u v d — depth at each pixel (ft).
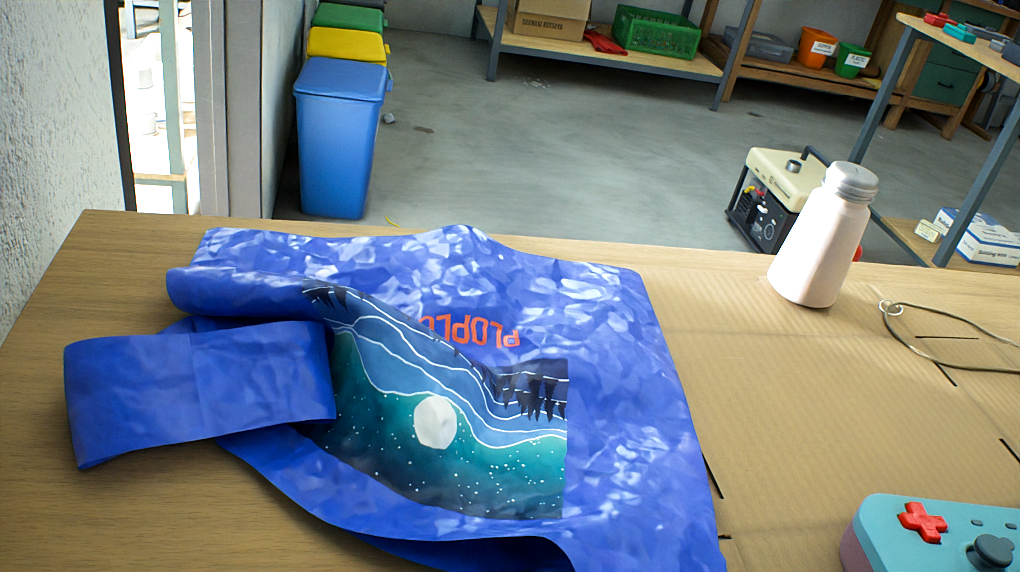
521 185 8.374
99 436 0.979
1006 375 1.683
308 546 0.988
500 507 1.083
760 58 12.781
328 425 1.162
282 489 1.032
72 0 1.536
